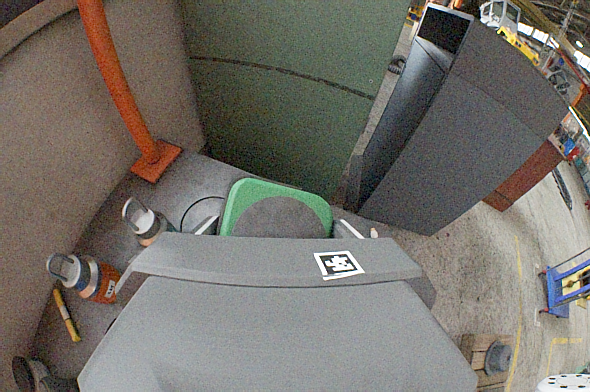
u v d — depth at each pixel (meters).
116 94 0.293
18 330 0.142
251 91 0.539
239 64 0.476
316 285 0.052
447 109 0.583
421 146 0.760
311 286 0.052
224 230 0.113
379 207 1.198
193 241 0.066
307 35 0.359
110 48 0.223
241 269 0.054
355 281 0.053
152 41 0.384
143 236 0.296
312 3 0.296
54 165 0.269
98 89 0.314
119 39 0.293
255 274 0.052
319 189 0.779
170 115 0.596
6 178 0.149
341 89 0.438
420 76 0.714
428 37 0.761
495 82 0.406
